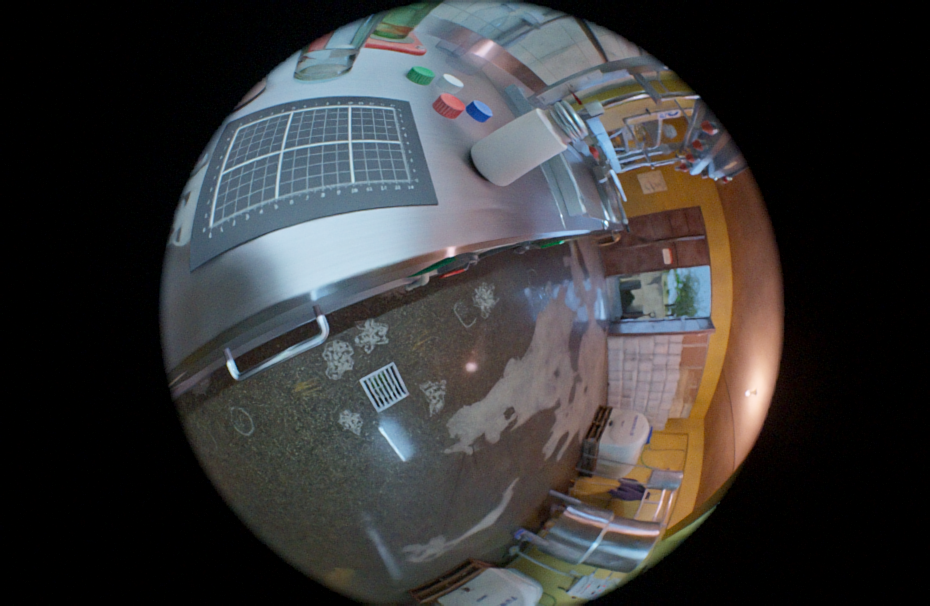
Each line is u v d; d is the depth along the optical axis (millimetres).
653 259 2847
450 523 1019
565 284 2272
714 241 1522
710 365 2033
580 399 2605
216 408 254
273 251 65
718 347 1835
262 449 397
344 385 772
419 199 121
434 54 126
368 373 857
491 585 580
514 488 1549
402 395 960
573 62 246
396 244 114
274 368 553
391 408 911
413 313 1037
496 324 1435
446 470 1075
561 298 2166
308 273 80
